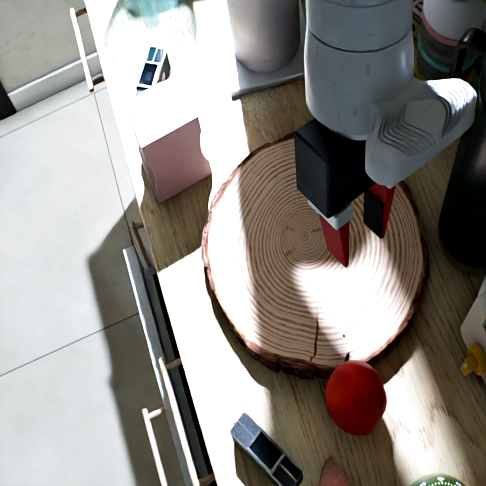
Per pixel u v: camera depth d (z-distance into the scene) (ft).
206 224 2.580
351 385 2.159
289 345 2.373
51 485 5.146
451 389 2.337
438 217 2.586
